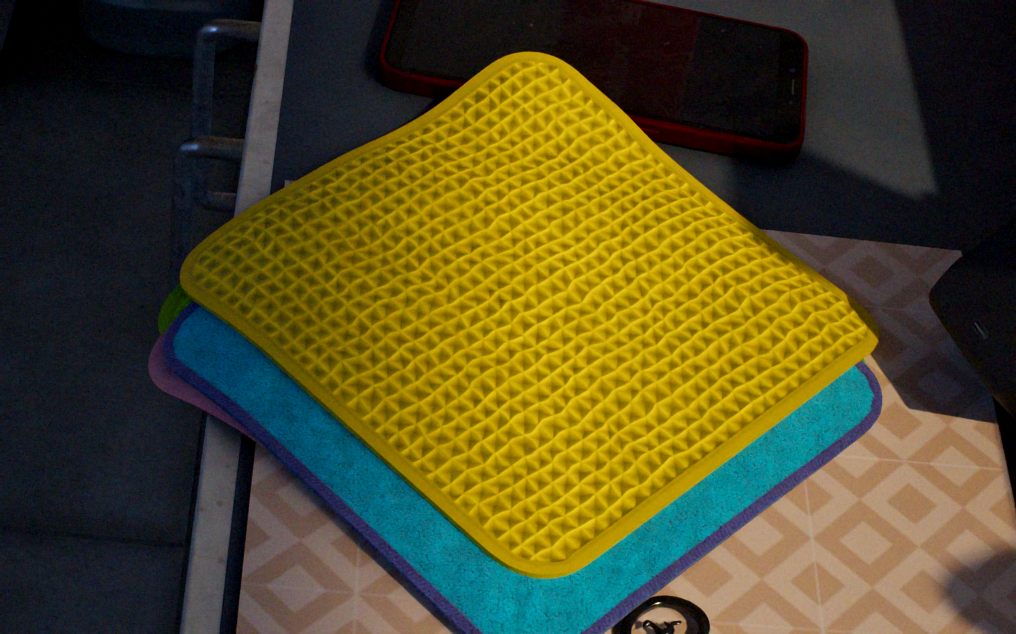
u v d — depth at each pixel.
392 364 0.684
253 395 0.669
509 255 0.728
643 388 0.693
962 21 0.888
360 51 0.813
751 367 0.707
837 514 0.676
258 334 0.685
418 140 0.770
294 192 0.740
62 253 1.490
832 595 0.652
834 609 0.648
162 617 1.282
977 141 0.830
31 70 1.626
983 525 0.682
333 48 0.812
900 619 0.649
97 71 1.636
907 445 0.702
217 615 0.618
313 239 0.720
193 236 1.521
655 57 0.821
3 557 1.296
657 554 0.647
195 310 0.701
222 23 0.950
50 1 1.690
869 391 0.712
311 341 0.686
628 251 0.738
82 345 1.431
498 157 0.767
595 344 0.704
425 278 0.714
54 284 1.467
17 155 1.555
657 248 0.742
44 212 1.517
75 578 1.293
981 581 0.664
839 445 0.694
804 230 0.777
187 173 0.901
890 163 0.812
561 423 0.677
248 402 0.667
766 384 0.702
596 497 0.657
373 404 0.671
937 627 0.649
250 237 0.719
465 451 0.662
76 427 1.379
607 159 0.775
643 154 0.781
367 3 0.836
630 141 0.784
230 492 0.652
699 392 0.695
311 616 0.619
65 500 1.335
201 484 0.652
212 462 0.659
